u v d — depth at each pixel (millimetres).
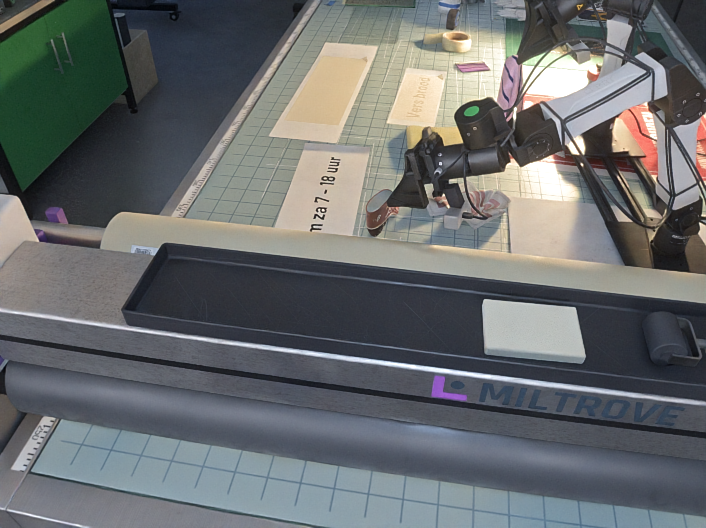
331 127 1600
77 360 674
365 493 819
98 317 625
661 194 1066
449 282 645
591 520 787
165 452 866
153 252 803
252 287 654
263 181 1404
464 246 1223
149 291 649
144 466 849
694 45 4442
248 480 834
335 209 1319
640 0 1181
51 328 639
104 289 657
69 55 2775
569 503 806
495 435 678
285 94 1753
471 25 2198
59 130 2838
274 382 634
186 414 724
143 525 782
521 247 1217
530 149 879
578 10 1013
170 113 3549
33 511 794
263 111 1671
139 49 3590
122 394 734
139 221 831
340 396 631
